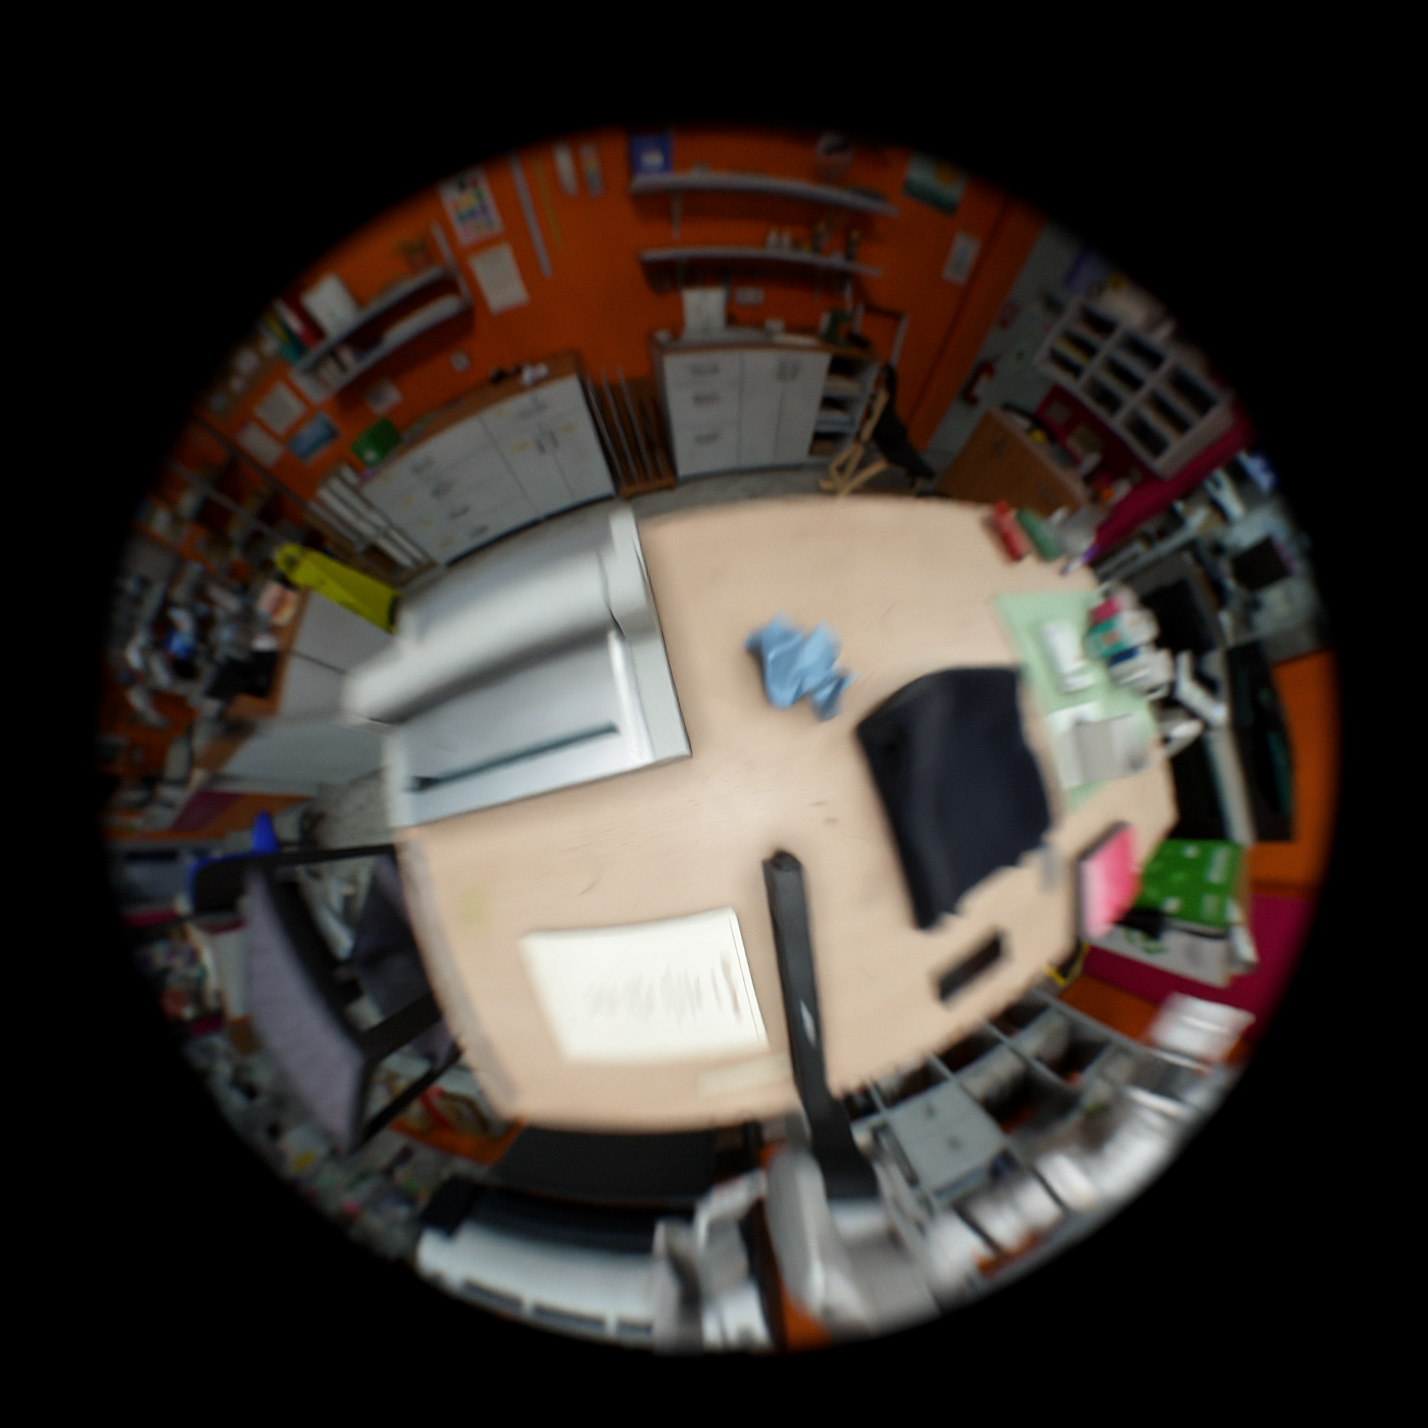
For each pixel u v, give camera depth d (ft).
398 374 1.749
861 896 1.059
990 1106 1.527
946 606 1.326
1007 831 1.043
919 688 1.000
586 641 1.098
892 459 3.633
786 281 2.110
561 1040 0.900
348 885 3.559
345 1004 0.683
